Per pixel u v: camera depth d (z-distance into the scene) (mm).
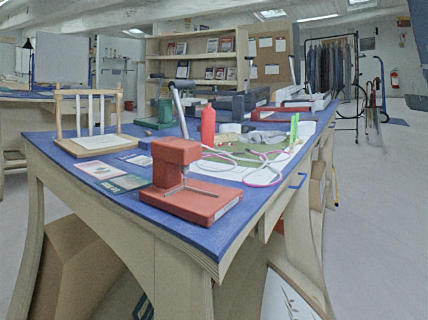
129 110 6725
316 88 3157
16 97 1844
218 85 3093
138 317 752
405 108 3904
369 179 1808
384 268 1176
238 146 936
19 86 4690
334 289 1053
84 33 9943
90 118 1028
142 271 417
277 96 1594
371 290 1085
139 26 8188
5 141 2053
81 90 1015
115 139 998
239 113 1393
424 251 1308
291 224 938
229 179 619
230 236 354
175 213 436
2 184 1573
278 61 3608
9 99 1794
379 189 1692
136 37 10113
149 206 477
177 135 1171
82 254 757
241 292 818
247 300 801
